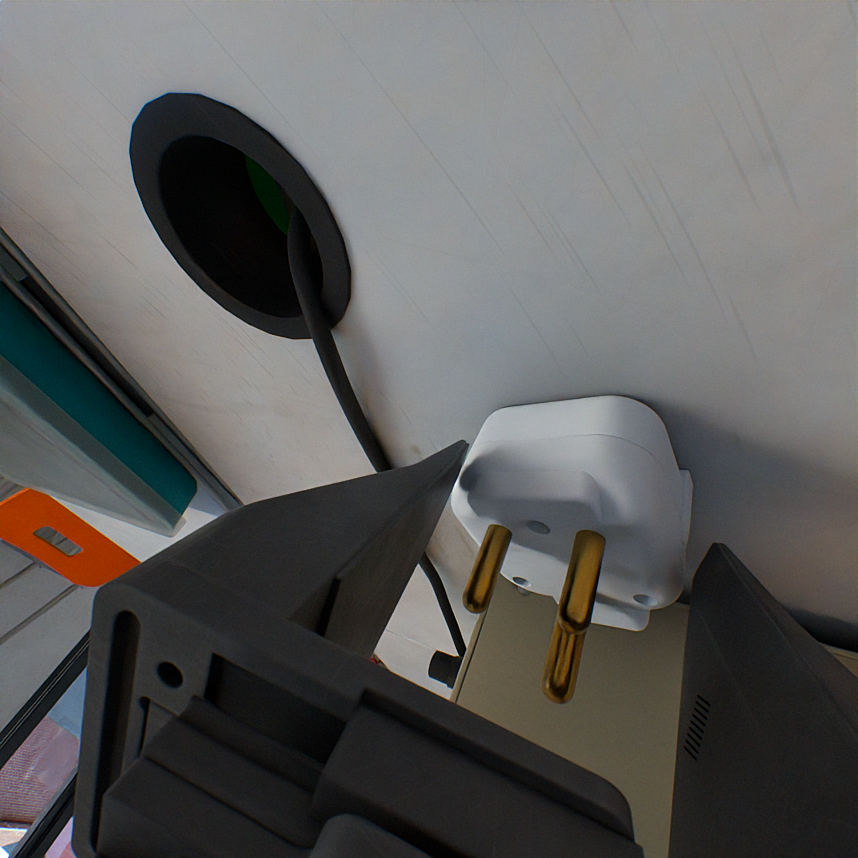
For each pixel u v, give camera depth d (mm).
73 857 2936
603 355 114
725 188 80
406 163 99
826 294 86
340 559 62
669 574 111
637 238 91
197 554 55
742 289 91
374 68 88
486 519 123
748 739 80
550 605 169
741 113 72
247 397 203
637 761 134
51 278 194
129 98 114
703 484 133
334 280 130
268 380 186
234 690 51
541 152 87
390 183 103
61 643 2409
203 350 189
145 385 237
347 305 136
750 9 64
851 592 142
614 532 104
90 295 192
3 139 143
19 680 2260
